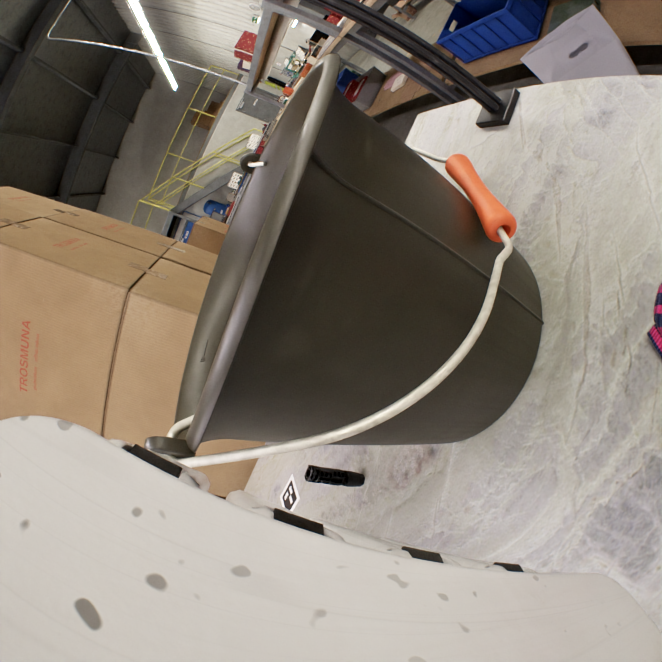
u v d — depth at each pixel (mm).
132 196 13032
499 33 1046
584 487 173
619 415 168
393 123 2753
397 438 242
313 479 379
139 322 783
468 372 209
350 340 164
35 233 771
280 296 138
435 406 215
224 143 10245
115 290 745
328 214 142
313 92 233
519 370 236
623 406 167
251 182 367
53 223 932
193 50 8032
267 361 152
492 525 229
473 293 194
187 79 11350
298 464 587
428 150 510
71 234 917
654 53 519
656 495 120
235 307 118
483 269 201
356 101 2730
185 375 340
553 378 229
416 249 169
